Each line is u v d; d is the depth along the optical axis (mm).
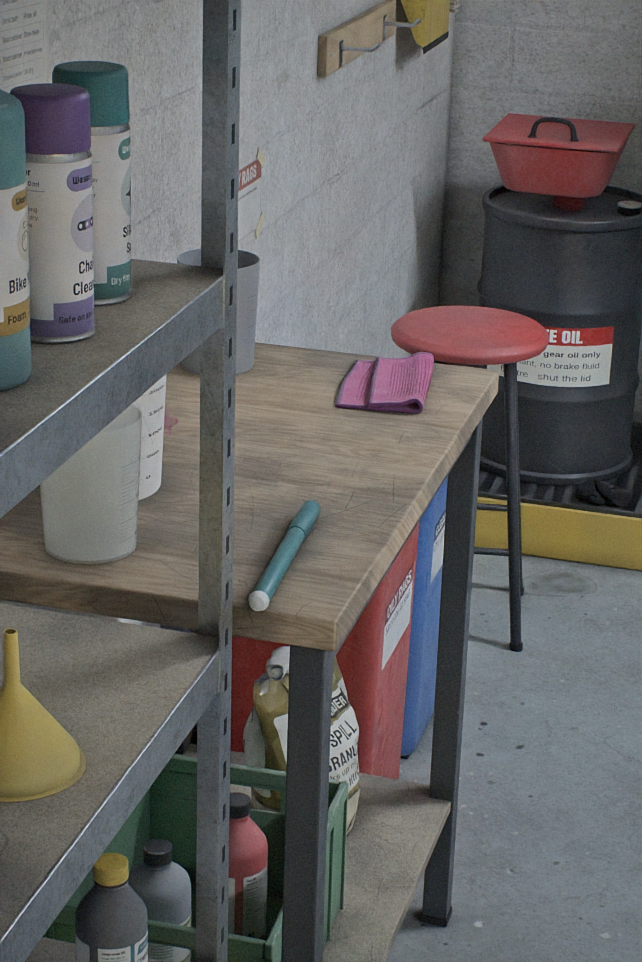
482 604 4047
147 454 2203
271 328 3376
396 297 4293
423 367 2644
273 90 3207
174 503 2214
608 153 4088
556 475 4318
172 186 2794
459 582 2765
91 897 1928
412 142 4247
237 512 2195
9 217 1423
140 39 2597
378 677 3035
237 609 1969
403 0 3924
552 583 4154
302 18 3314
